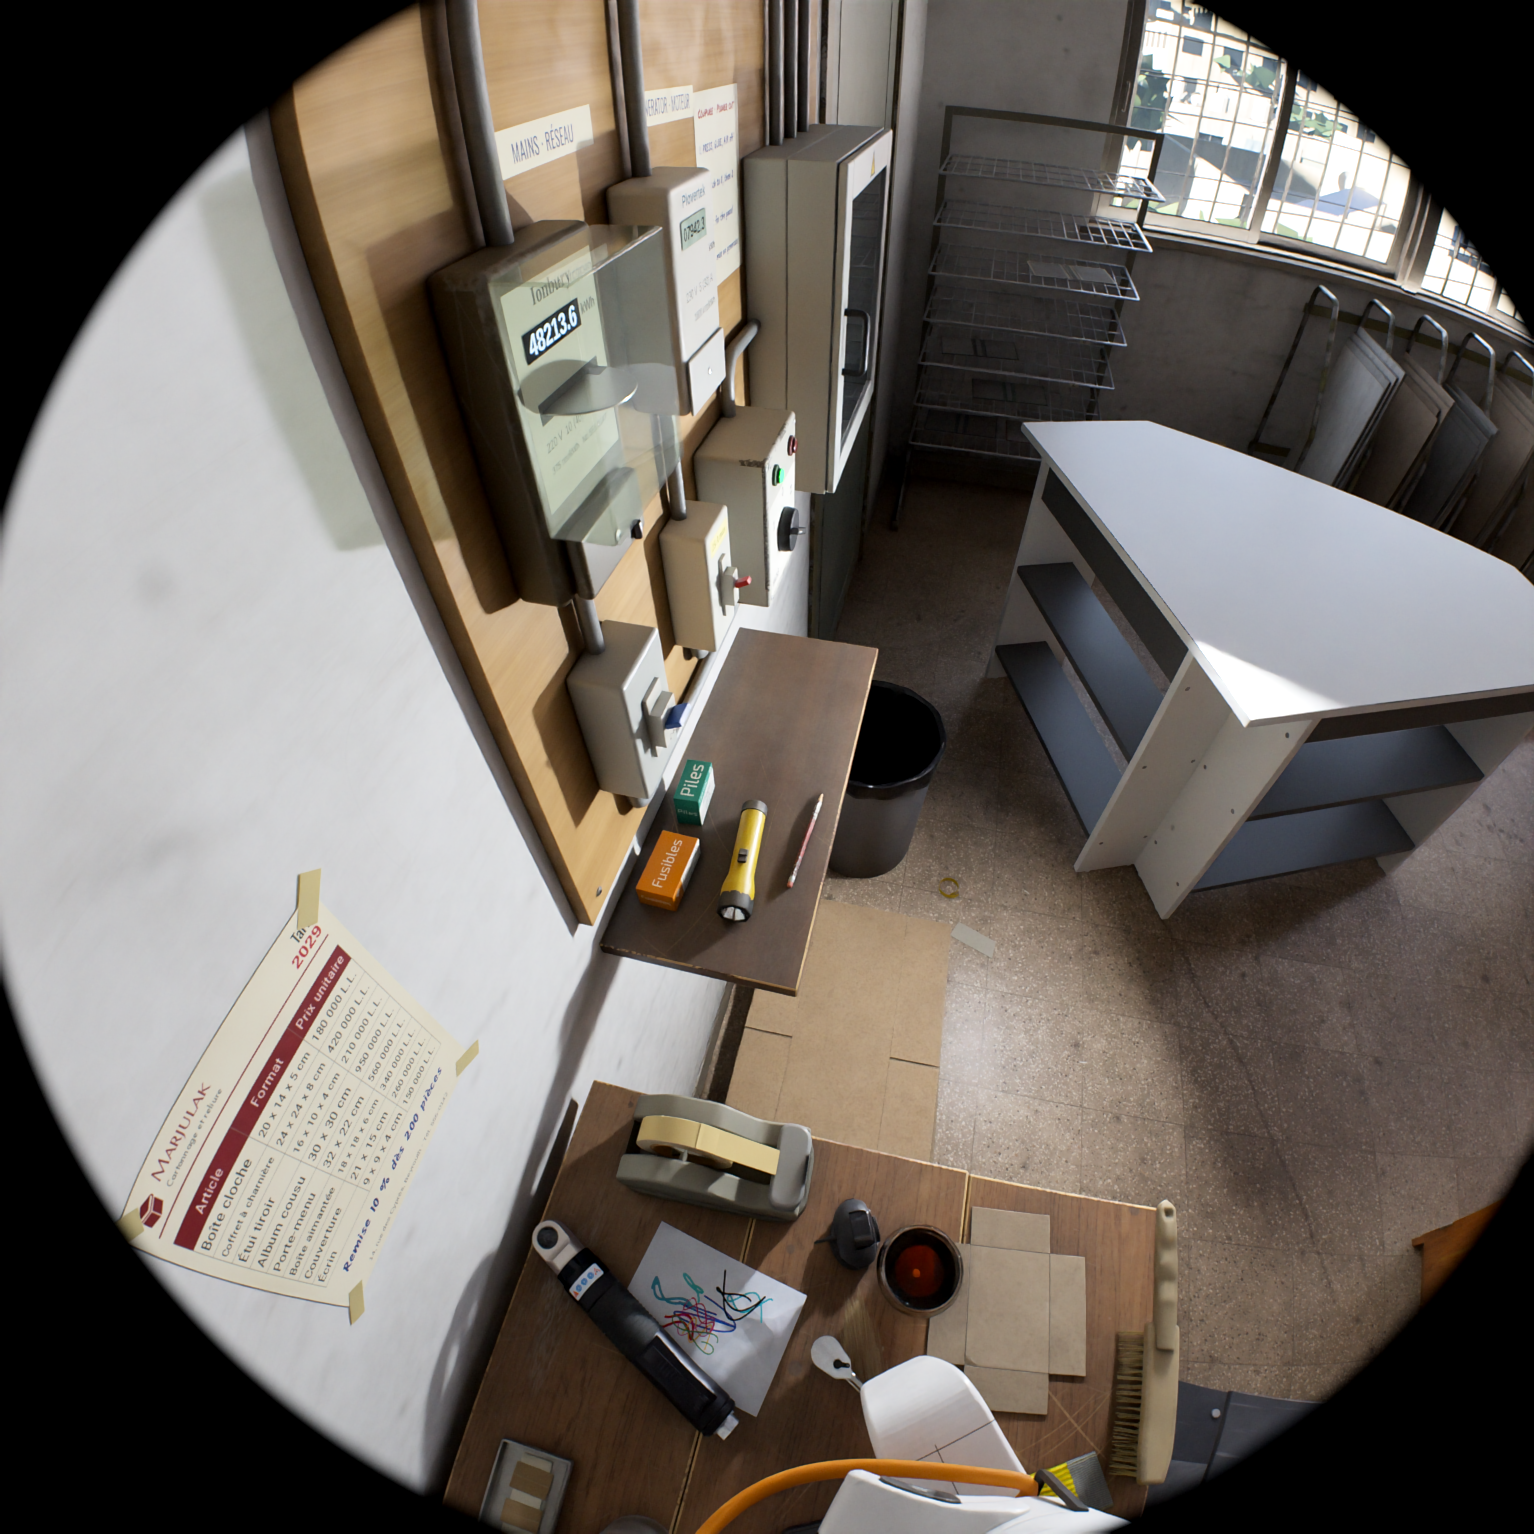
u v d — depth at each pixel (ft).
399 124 1.042
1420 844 6.336
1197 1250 4.675
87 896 0.860
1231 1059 5.589
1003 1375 2.196
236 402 0.967
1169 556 4.984
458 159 1.208
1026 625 7.948
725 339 2.878
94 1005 0.876
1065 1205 2.563
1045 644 8.130
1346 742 5.769
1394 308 8.126
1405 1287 4.313
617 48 1.600
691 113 2.099
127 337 0.761
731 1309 2.339
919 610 9.336
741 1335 2.286
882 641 8.923
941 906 6.520
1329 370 8.964
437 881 1.727
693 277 1.969
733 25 2.226
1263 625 4.502
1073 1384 2.172
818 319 3.019
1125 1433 2.052
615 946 2.860
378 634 1.386
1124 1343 2.249
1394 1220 4.672
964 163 7.726
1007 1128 5.280
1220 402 9.700
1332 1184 4.905
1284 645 4.376
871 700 6.323
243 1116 1.184
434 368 1.303
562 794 2.195
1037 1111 5.359
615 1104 2.797
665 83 1.890
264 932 1.206
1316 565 4.992
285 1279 1.300
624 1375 2.191
